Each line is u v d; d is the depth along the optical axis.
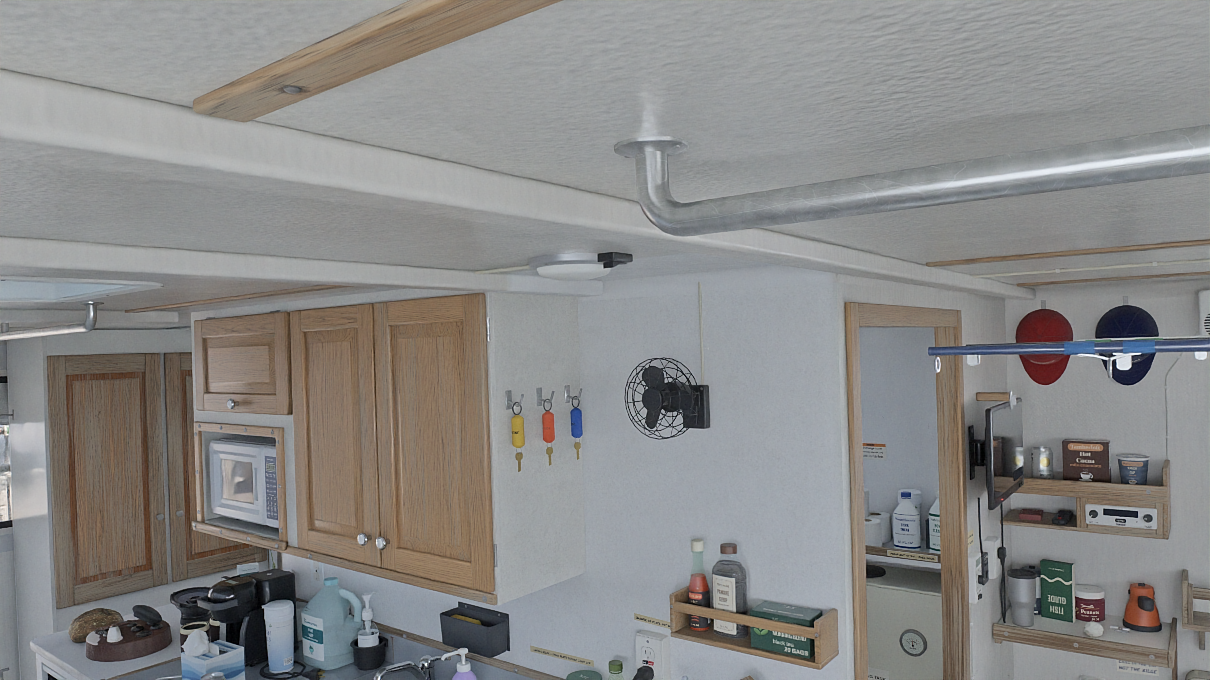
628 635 1.885
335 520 2.049
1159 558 2.551
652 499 1.838
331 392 2.050
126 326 3.418
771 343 1.652
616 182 0.745
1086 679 2.652
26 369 3.500
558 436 1.892
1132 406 2.593
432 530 1.819
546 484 1.854
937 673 2.726
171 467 3.768
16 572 3.647
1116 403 2.621
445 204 0.640
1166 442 2.533
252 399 2.288
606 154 0.635
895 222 1.054
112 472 3.564
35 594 3.492
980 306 2.528
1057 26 0.391
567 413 1.920
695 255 1.380
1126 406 2.604
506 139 0.580
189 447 3.843
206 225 0.905
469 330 1.732
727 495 1.719
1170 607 2.533
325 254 1.204
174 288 1.685
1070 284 2.514
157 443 3.721
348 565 2.030
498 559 1.725
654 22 0.377
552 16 0.366
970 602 2.301
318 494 2.094
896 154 0.662
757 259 1.137
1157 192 0.872
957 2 0.361
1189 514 2.500
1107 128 0.591
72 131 0.423
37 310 2.164
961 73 0.460
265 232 0.972
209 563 3.898
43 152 0.434
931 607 2.737
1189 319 2.494
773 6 0.362
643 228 0.849
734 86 0.475
